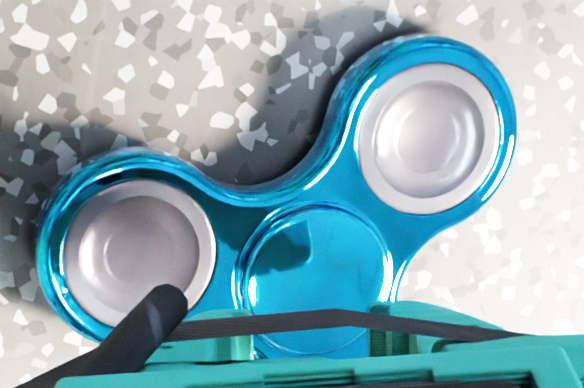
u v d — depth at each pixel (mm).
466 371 83
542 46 225
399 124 214
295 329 123
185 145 216
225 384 85
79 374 108
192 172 208
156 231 210
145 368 120
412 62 210
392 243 219
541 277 239
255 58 214
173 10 209
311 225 211
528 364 84
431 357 86
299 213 211
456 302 236
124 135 213
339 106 211
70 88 209
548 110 229
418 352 165
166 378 86
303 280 214
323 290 215
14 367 221
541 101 228
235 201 210
